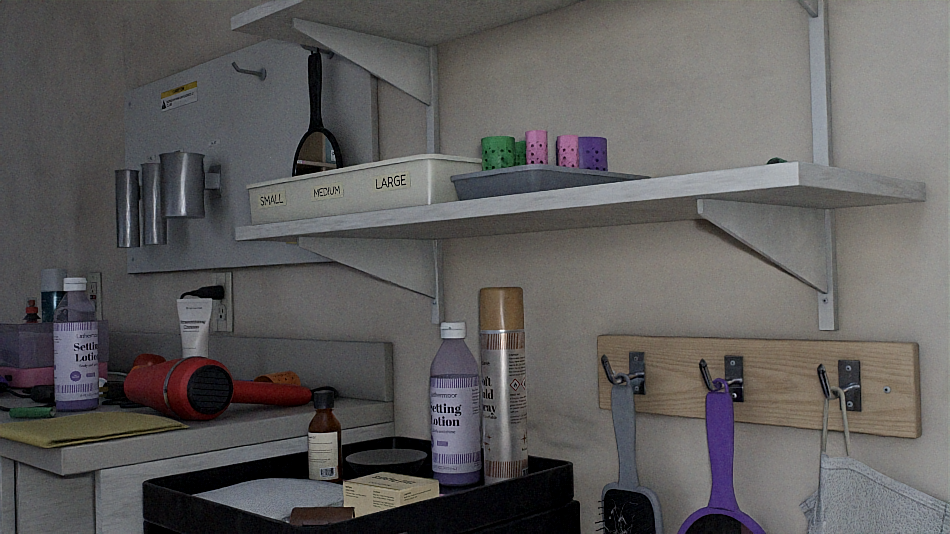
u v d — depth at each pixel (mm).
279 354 1605
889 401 877
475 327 1292
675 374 1043
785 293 969
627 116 1109
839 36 927
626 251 1111
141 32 2005
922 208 872
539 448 1210
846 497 863
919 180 874
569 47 1171
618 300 1120
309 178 1116
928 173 868
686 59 1051
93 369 1405
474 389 1145
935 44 863
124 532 1109
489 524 988
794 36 960
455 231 1137
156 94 1924
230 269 1752
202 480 1113
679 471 1061
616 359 1100
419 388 1375
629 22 1106
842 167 926
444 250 1335
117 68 2090
